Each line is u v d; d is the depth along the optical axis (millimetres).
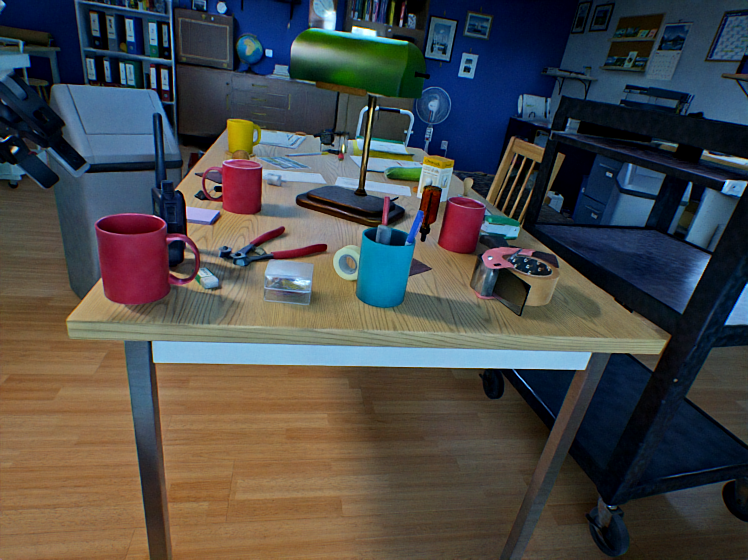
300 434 1429
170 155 1706
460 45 5057
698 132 948
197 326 577
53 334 1690
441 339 652
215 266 729
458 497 1303
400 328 640
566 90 5195
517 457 1477
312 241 886
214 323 584
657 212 1652
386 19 4807
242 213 964
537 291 747
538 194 1425
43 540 1030
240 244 822
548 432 1607
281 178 1271
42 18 4328
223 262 746
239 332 591
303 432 1438
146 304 600
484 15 4934
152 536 797
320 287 717
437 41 4981
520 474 1414
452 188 1477
